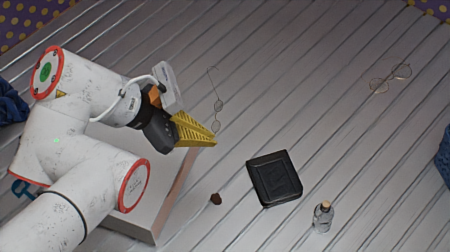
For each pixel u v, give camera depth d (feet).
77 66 2.512
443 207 3.791
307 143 4.121
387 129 4.163
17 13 4.646
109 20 4.928
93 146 2.470
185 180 3.974
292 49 4.651
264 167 3.928
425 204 3.808
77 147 2.459
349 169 3.983
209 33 4.793
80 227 2.178
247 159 4.063
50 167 2.465
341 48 4.635
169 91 2.752
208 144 3.217
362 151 4.063
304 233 3.723
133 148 3.865
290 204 3.845
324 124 4.211
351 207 3.815
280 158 3.962
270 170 3.913
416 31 4.708
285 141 4.138
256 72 4.526
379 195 3.858
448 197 3.831
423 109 4.253
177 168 3.760
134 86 2.755
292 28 4.787
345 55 4.590
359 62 4.542
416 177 3.929
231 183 3.955
